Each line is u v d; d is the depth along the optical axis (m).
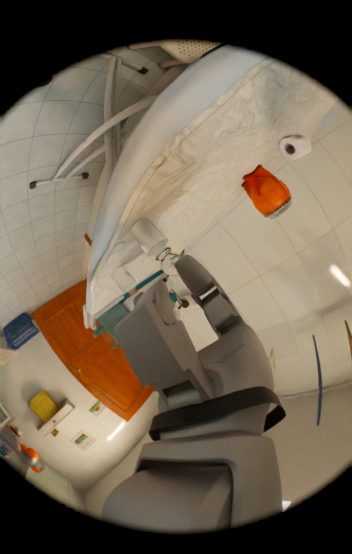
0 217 0.266
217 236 0.587
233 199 0.341
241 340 0.079
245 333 0.084
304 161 0.230
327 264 0.361
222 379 0.059
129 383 1.625
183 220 0.243
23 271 0.725
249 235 0.511
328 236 0.316
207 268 0.695
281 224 0.417
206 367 0.075
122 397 1.459
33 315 1.185
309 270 0.423
